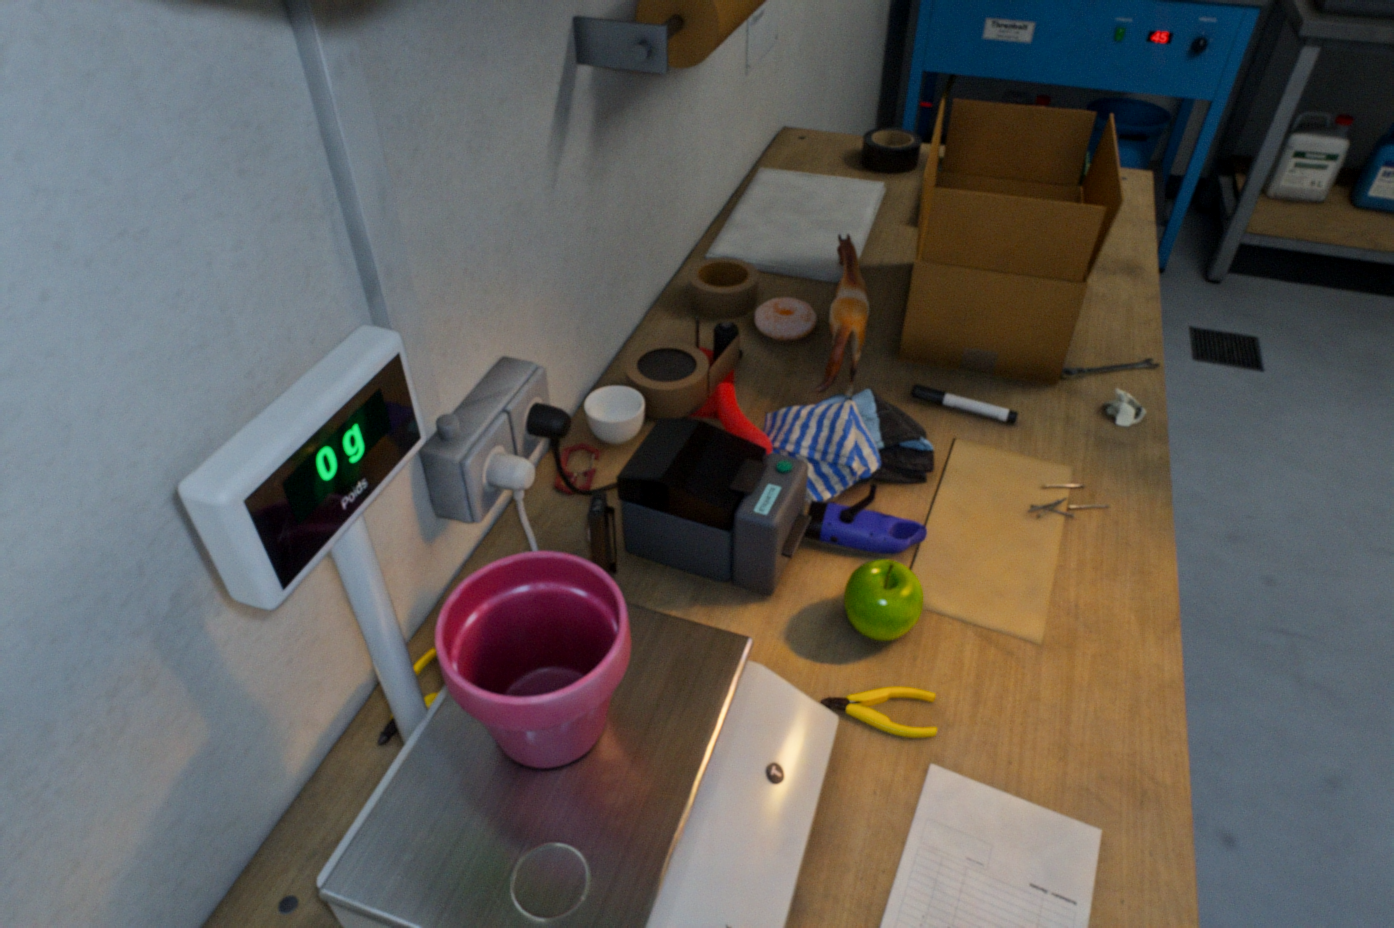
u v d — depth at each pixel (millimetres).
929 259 1211
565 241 1119
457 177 869
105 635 597
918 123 3862
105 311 547
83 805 610
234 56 596
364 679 902
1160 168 3505
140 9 527
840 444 1094
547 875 657
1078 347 1347
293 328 702
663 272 1488
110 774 626
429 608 995
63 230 511
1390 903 1604
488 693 623
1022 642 941
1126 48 2865
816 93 2298
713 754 752
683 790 706
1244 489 2408
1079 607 976
